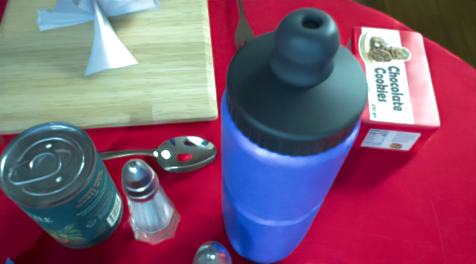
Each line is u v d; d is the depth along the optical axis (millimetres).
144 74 447
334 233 372
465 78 476
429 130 382
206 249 250
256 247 305
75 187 281
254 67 193
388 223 379
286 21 166
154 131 423
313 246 365
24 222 367
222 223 373
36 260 350
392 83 404
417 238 373
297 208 240
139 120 420
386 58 422
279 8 527
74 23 480
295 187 213
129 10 478
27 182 281
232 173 233
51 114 415
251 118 181
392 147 414
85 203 296
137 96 431
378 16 526
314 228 374
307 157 193
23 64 448
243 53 200
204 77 448
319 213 382
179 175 397
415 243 370
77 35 473
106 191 320
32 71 443
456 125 441
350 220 379
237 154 209
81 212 300
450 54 496
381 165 411
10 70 443
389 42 434
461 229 378
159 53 463
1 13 506
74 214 296
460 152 423
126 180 283
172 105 426
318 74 174
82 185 279
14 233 361
